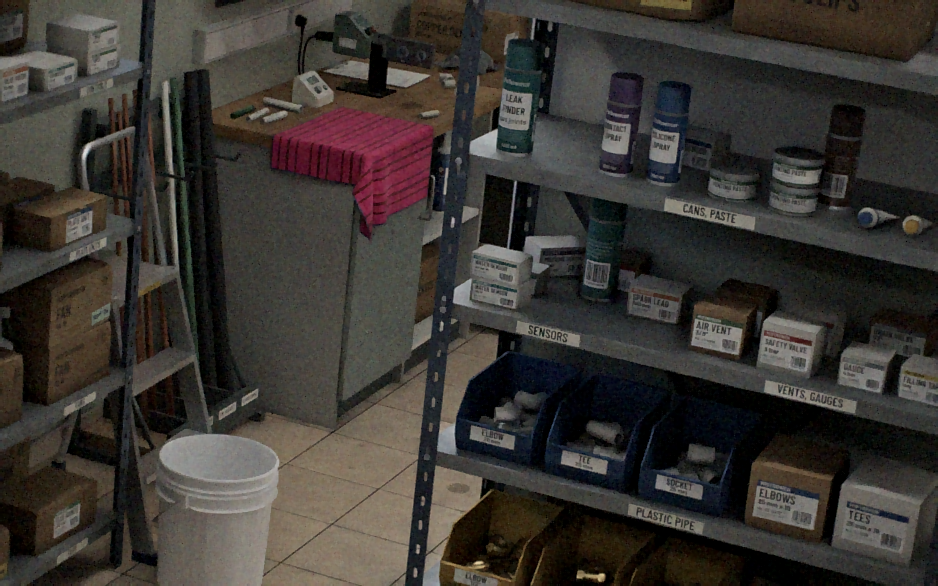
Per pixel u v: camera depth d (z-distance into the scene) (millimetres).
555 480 4263
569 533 4495
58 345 5679
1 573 5674
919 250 3874
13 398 5553
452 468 4335
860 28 3873
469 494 6839
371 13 8126
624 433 4415
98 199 5692
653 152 4072
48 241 5541
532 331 4194
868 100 4248
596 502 4236
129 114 6629
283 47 7566
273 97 7416
